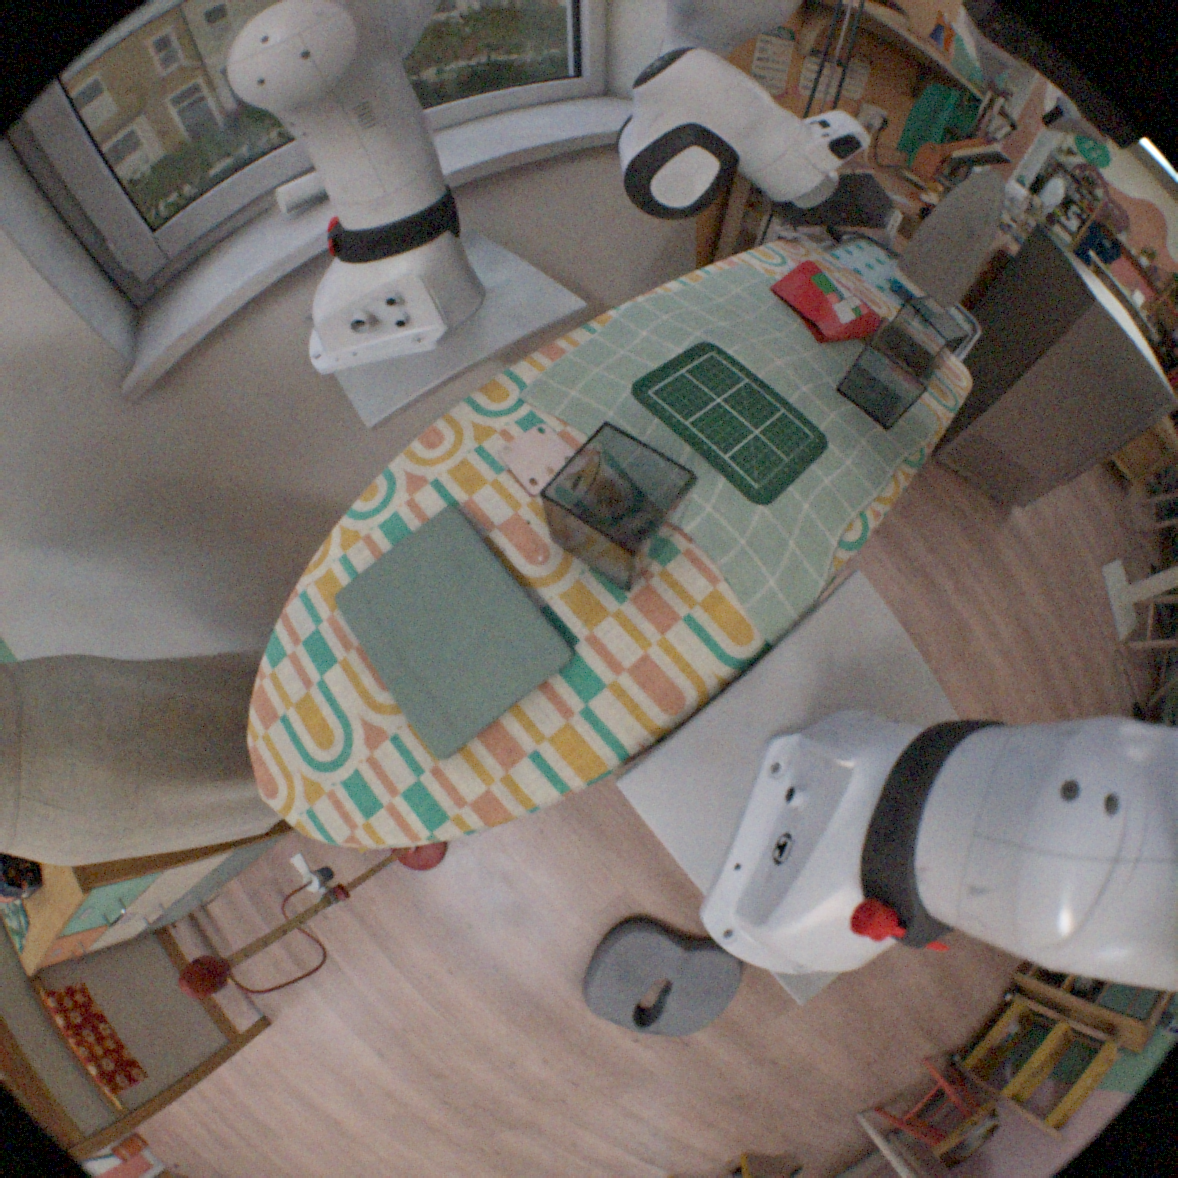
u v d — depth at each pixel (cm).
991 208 22.8
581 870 108.2
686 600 33.8
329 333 36.4
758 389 38.7
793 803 24.5
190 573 67.5
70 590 43.9
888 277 48.6
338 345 38.3
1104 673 111.8
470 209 49.9
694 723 30.0
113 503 43.6
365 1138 74.1
